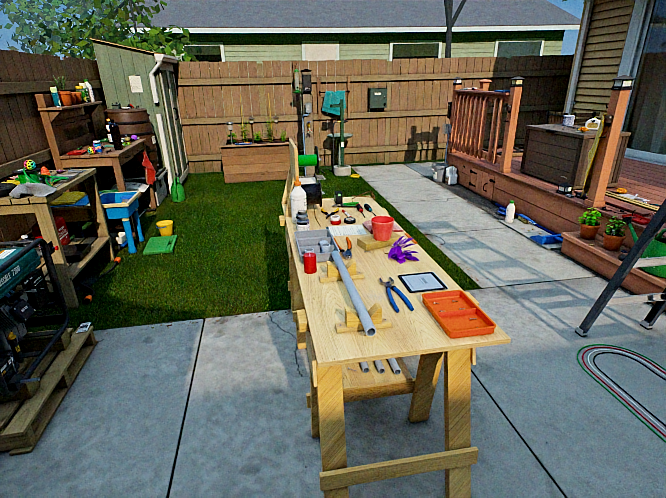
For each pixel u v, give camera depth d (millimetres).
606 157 3591
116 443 1940
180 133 6693
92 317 2971
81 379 2358
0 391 1865
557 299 3067
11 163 3416
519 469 1771
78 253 3436
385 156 7702
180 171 6413
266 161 6593
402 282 1625
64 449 1918
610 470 1762
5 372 1947
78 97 4388
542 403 2115
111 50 5400
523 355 2472
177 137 6354
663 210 2079
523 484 1707
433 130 7677
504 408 2088
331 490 1521
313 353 1408
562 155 4372
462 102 6325
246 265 3724
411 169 7336
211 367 2426
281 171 6694
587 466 1781
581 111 6545
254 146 6476
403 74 7215
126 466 1824
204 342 2657
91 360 2515
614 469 1767
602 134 3592
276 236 4397
